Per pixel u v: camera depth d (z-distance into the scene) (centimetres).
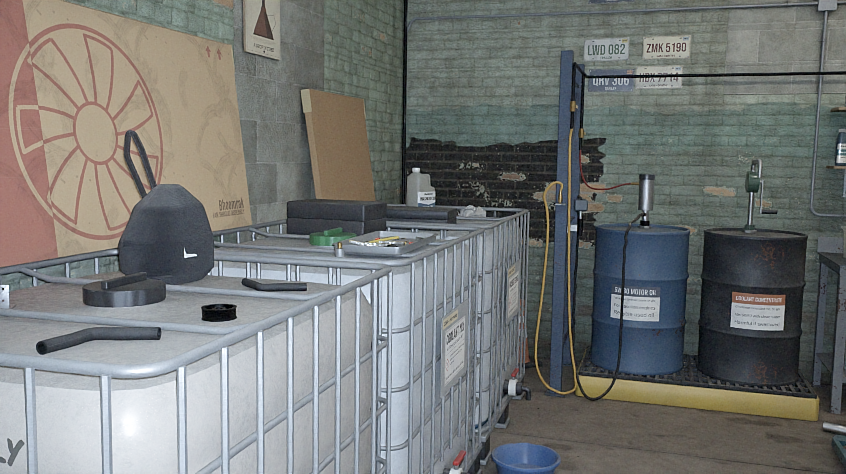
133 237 213.3
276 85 386.2
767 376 455.3
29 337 157.6
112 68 259.8
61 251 232.2
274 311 185.2
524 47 550.2
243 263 264.3
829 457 390.3
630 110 533.6
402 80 573.1
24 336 158.3
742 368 458.1
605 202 544.8
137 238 213.1
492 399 392.9
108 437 119.8
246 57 356.7
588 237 550.4
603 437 410.7
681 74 516.6
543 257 561.0
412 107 577.7
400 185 580.1
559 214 469.2
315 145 412.6
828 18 494.5
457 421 322.5
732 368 461.2
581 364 504.8
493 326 369.7
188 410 133.5
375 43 515.8
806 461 384.5
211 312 173.1
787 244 447.9
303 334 178.2
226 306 179.7
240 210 331.8
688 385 461.9
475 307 333.8
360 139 475.8
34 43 228.3
